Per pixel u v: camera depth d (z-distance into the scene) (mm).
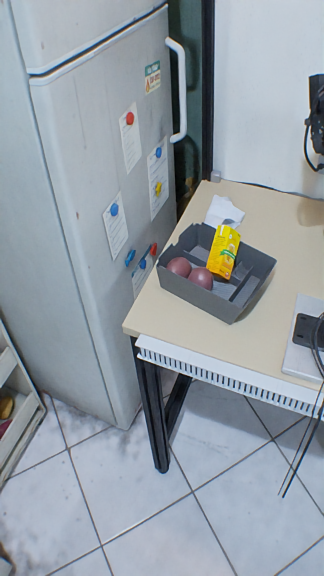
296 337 835
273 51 985
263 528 1327
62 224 923
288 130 1100
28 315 1269
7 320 1364
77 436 1583
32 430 1525
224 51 1031
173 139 1298
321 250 1049
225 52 1031
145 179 1173
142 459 1515
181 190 2407
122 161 1014
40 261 1042
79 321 1153
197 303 924
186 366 860
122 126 968
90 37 755
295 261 1025
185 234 1009
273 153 1172
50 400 1693
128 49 904
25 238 1005
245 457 1504
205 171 1265
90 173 894
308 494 1394
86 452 1538
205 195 1228
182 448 1540
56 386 1555
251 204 1191
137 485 1448
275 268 1011
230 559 1266
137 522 1359
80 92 780
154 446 1325
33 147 792
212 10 942
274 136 1136
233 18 962
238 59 1027
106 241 1040
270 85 1047
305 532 1307
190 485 1442
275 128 1119
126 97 953
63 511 1386
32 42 636
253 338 872
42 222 935
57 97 725
